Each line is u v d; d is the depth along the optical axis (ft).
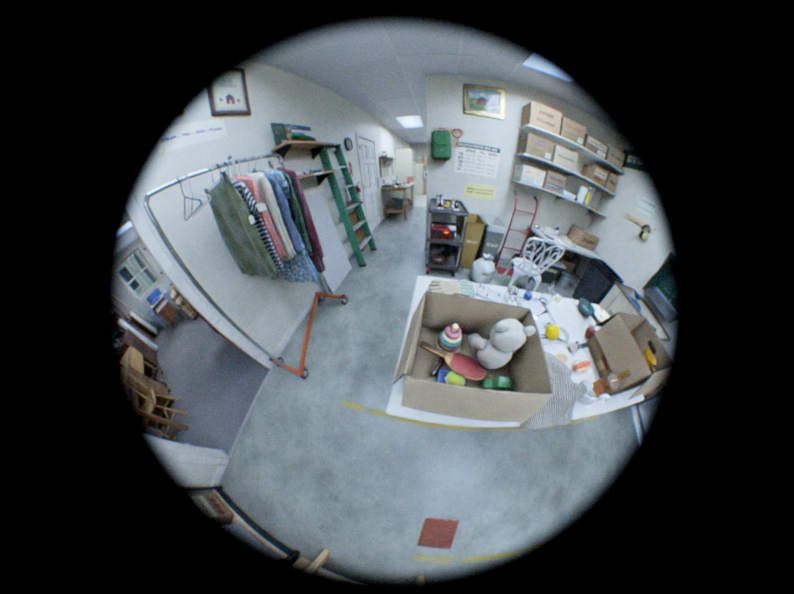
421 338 2.111
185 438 1.682
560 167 3.124
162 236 0.784
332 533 1.187
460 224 7.244
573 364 1.471
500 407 0.995
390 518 1.564
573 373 1.383
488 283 6.495
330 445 2.770
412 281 6.830
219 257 2.333
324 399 3.605
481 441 2.623
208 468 1.206
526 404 0.910
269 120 2.054
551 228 5.614
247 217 1.815
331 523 1.376
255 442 2.489
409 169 13.958
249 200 1.732
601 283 3.595
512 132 3.436
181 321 5.882
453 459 2.444
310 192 4.730
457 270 7.262
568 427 2.146
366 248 9.377
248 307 3.317
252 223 1.911
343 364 4.348
